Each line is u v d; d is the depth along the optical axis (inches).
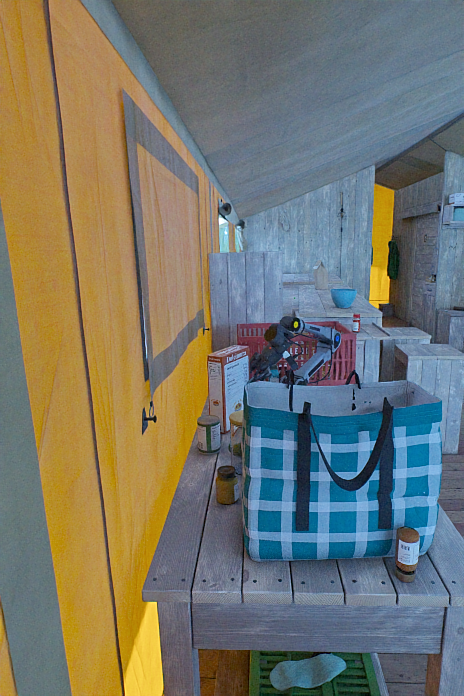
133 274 40.96
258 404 41.25
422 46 74.53
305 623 36.35
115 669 34.14
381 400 42.02
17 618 20.59
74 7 28.55
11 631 20.08
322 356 71.98
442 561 37.02
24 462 21.40
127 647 37.10
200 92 60.08
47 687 23.33
